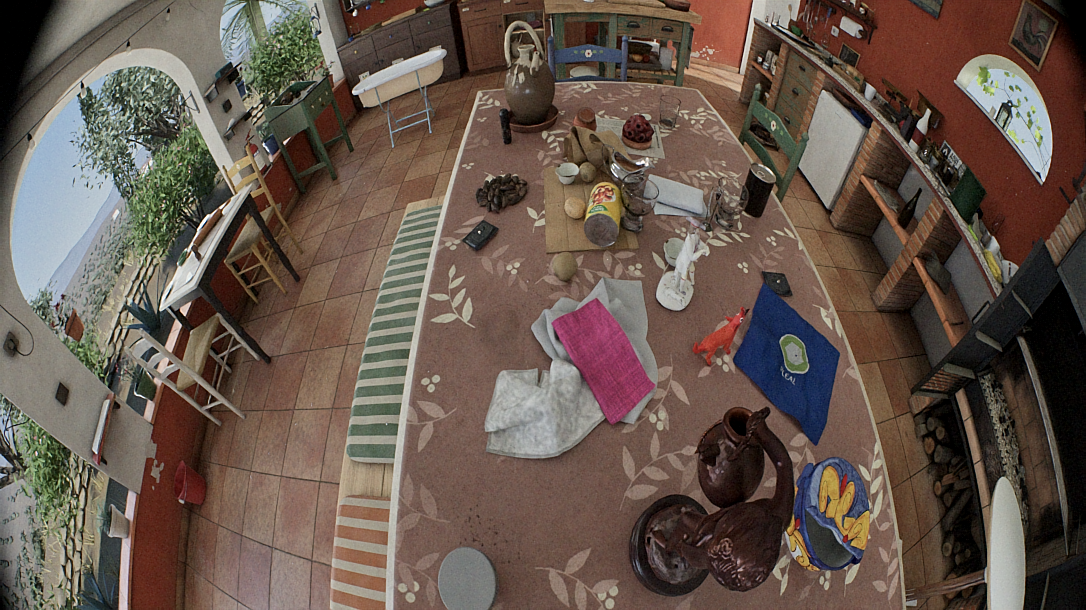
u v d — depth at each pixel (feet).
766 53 7.381
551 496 1.557
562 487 1.573
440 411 1.765
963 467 2.562
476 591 1.156
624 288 2.078
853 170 4.906
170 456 3.225
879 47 3.477
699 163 2.760
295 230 7.044
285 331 5.395
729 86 9.950
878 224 5.617
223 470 4.045
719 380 1.772
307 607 3.198
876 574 1.126
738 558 0.452
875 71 4.001
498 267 2.216
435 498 1.557
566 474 1.600
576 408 1.700
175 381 3.558
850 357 1.751
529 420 1.609
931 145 2.663
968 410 2.290
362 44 8.339
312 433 4.387
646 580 1.210
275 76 11.903
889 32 2.890
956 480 2.636
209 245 3.311
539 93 2.748
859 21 3.718
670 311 1.993
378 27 8.236
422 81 7.179
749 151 7.424
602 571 1.390
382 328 3.116
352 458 2.610
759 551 0.439
